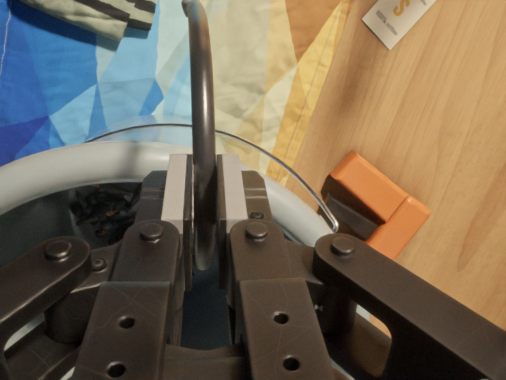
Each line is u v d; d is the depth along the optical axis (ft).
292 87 1.630
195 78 0.449
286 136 1.692
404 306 0.290
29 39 1.469
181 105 1.604
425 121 1.742
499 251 2.004
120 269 0.307
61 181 0.743
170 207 0.377
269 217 0.395
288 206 0.813
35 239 1.432
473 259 2.003
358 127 1.718
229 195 0.396
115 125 1.439
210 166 0.444
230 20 1.524
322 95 1.657
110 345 0.235
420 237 1.927
